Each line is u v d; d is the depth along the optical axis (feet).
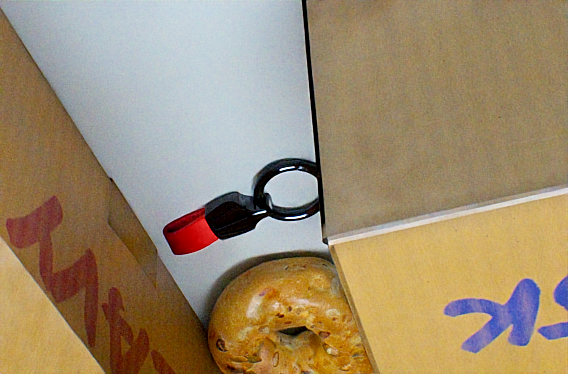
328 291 1.789
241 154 1.692
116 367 1.522
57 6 1.514
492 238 1.198
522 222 1.184
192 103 1.627
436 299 1.256
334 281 1.799
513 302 1.264
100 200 1.637
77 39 1.549
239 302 1.797
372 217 1.198
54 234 1.454
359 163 1.258
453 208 1.179
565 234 1.198
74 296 1.459
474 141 1.234
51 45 1.554
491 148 1.221
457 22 1.382
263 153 1.693
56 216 1.475
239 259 1.836
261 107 1.637
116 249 1.640
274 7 1.528
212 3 1.520
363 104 1.324
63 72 1.584
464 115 1.266
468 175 1.202
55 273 1.425
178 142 1.673
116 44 1.557
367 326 1.281
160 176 1.714
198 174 1.715
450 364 1.330
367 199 1.217
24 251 1.362
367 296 1.249
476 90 1.289
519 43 1.325
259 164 1.706
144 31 1.545
